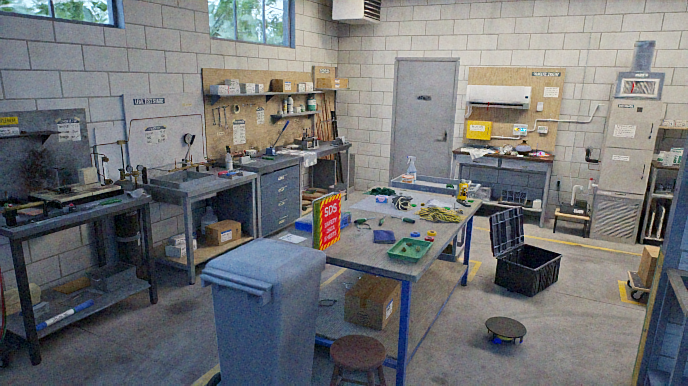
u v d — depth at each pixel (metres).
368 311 2.965
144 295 3.777
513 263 3.946
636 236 5.542
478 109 6.240
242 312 2.270
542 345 3.205
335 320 3.066
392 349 2.755
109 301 3.316
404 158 6.970
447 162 6.675
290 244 2.571
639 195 5.083
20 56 3.132
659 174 5.465
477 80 6.163
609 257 4.853
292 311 2.286
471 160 6.006
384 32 6.669
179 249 4.084
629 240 5.236
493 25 5.977
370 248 2.755
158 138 4.226
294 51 6.039
